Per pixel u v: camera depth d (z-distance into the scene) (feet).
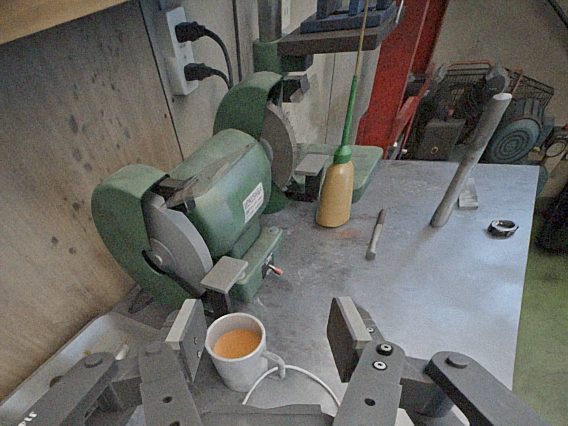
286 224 2.003
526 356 4.165
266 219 2.072
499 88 4.100
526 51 4.420
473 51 4.648
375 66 4.641
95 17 1.217
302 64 1.771
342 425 0.195
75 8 0.795
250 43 2.039
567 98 4.577
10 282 1.256
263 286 1.676
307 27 1.594
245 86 1.369
